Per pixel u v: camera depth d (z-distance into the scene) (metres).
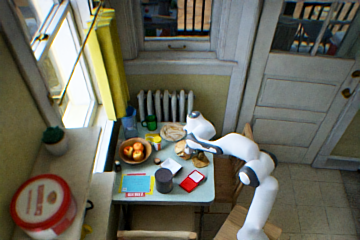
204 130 1.505
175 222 2.068
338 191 2.729
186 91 2.135
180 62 1.847
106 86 1.570
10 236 0.827
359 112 2.155
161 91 2.143
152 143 2.022
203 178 1.880
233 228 1.955
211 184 1.874
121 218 2.442
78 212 0.848
